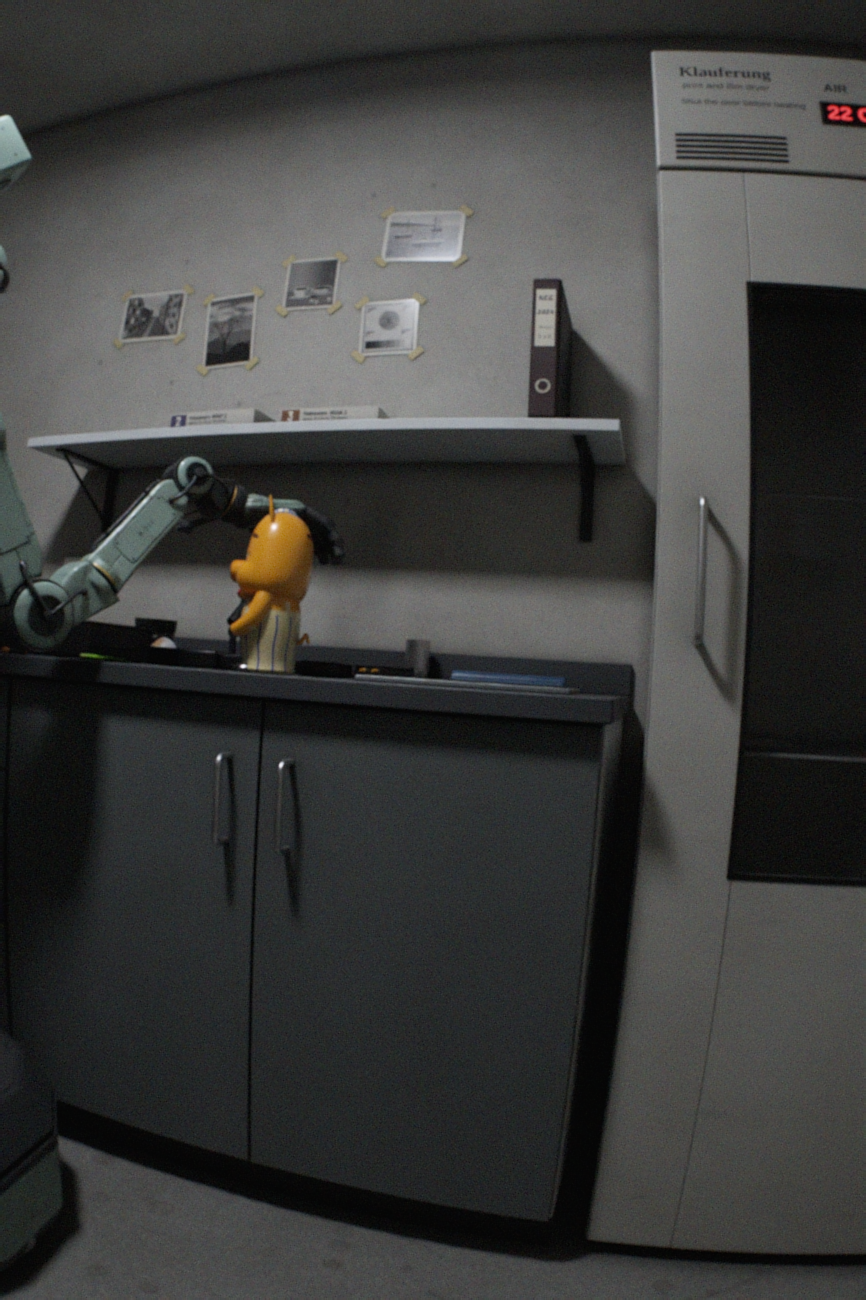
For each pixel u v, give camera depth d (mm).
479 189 1767
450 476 1751
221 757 1179
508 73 1765
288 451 1733
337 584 1800
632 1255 1095
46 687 1299
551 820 1096
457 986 1115
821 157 1092
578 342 1698
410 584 1761
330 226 1851
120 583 1249
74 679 1260
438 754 1137
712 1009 1084
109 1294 904
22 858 1299
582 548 1679
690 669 1118
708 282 1131
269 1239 1100
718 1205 1058
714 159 1133
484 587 1723
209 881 1211
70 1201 1108
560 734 1099
